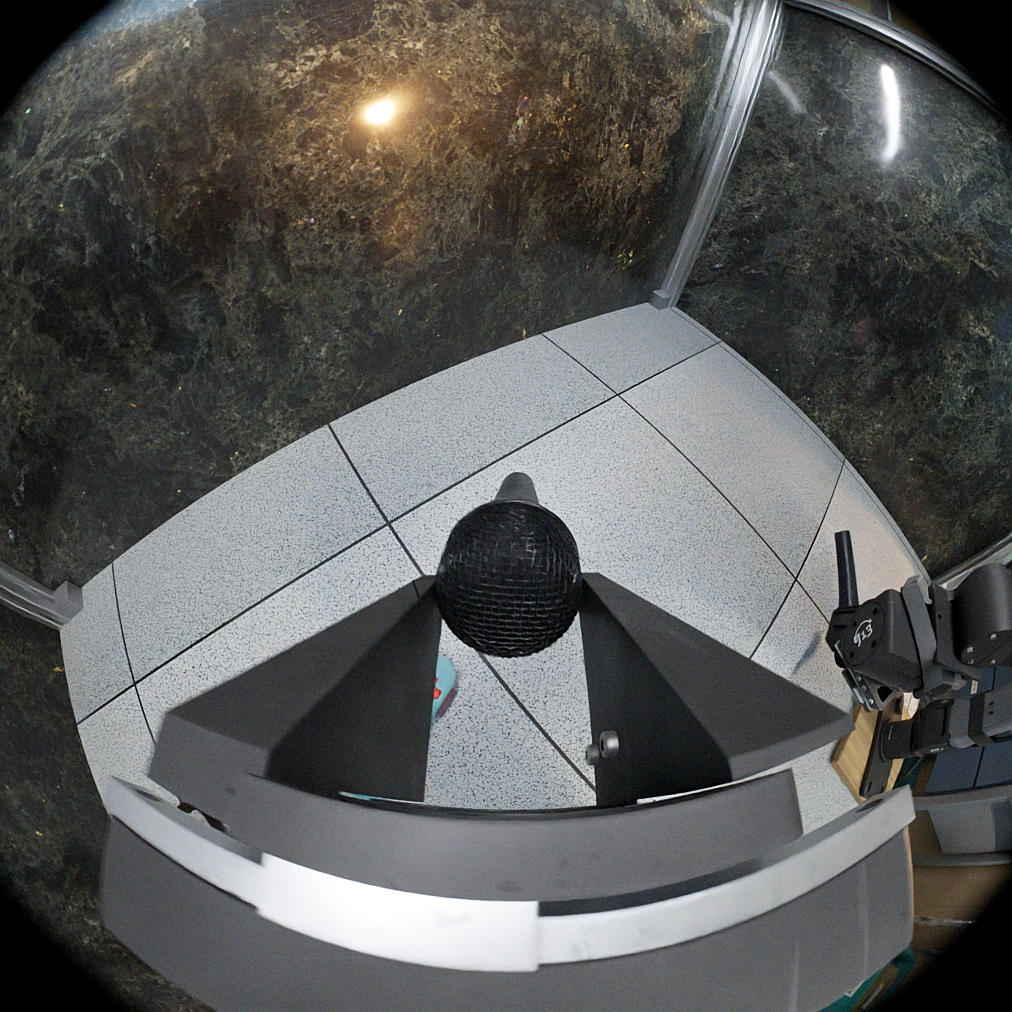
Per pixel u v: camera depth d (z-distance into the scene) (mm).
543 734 307
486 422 496
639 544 423
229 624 319
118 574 314
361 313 376
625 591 93
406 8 104
